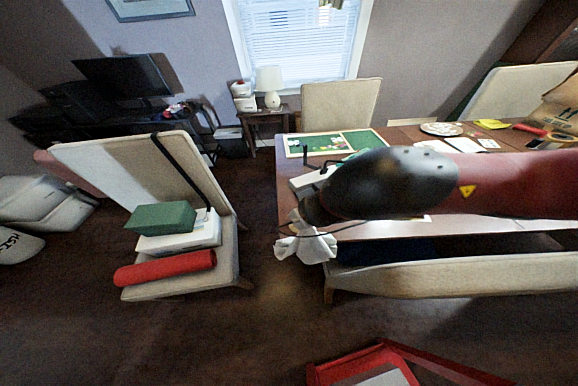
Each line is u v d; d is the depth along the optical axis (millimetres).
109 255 1383
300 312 1030
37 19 1378
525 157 167
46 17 1371
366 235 609
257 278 1185
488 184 155
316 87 1095
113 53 1572
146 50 1563
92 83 1611
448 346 886
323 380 738
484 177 155
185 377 865
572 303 980
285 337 952
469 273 246
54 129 1666
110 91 1671
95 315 1086
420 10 1413
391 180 143
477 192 156
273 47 1599
